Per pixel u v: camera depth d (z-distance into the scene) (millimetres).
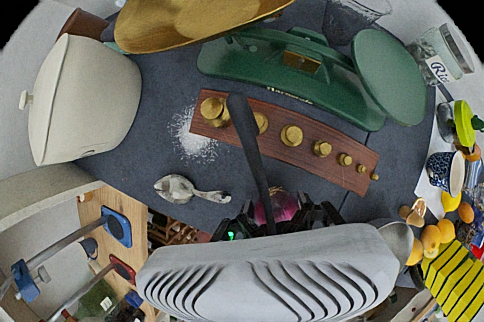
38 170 225
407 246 169
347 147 200
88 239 459
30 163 200
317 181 237
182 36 103
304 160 221
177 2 79
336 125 204
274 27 166
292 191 250
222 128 225
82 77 103
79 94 113
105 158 309
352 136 203
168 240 815
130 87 206
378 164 203
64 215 409
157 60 217
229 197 256
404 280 248
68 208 428
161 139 266
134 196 319
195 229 1271
